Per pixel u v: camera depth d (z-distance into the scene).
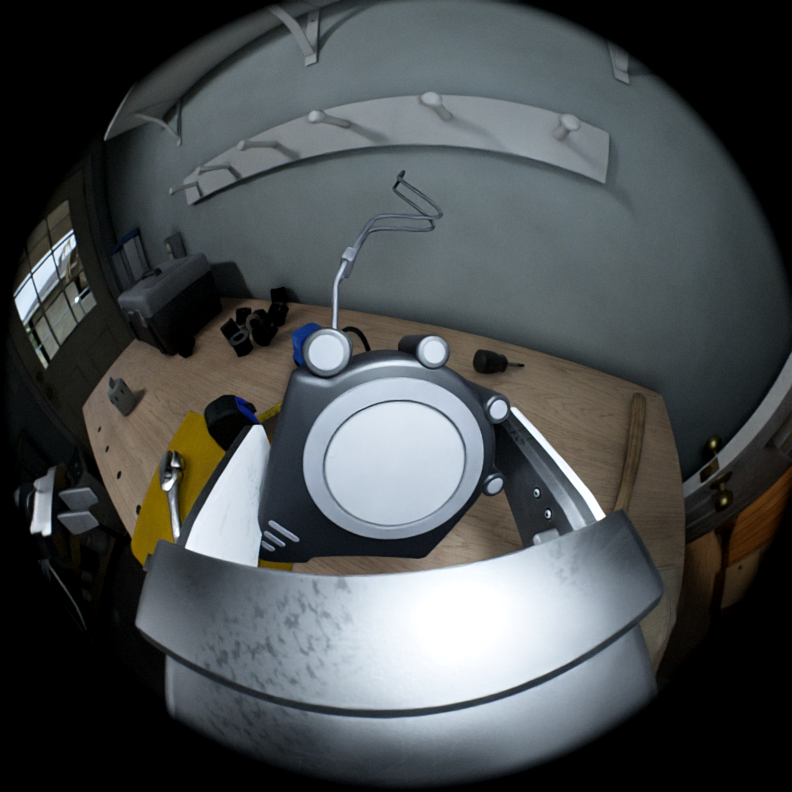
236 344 0.412
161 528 0.210
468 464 0.077
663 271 0.229
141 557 0.166
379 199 0.348
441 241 0.374
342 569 0.219
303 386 0.067
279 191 0.369
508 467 0.083
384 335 0.463
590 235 0.267
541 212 0.279
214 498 0.052
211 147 0.279
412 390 0.070
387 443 0.072
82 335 0.576
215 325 0.525
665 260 0.215
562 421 0.334
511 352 0.432
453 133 0.221
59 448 0.393
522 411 0.349
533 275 0.357
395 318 0.498
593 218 0.246
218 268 0.570
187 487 0.261
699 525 0.304
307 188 0.357
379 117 0.222
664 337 0.299
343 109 0.215
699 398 0.311
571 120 0.109
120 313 0.853
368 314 0.510
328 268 0.481
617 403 0.350
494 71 0.124
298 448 0.069
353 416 0.069
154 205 0.419
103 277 0.625
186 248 0.542
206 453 0.300
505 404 0.077
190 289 0.443
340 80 0.177
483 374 0.397
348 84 0.184
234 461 0.068
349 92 0.198
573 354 0.424
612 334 0.358
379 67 0.153
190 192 0.364
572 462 0.290
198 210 0.428
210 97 0.153
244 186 0.366
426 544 0.083
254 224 0.439
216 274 0.590
